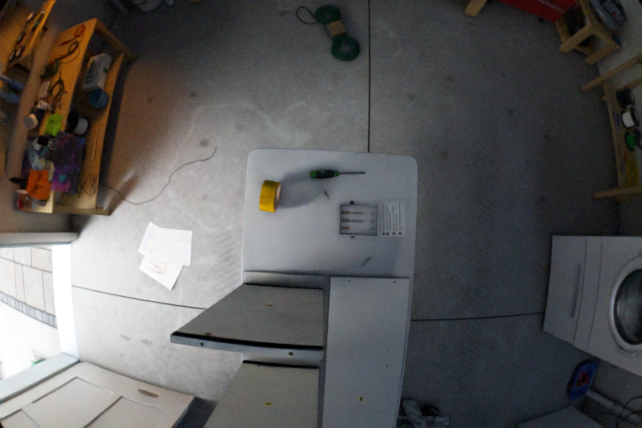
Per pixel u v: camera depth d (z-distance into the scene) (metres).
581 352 1.675
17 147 1.120
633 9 0.808
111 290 1.690
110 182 1.716
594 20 1.267
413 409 1.534
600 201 1.719
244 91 1.737
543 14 1.598
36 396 0.975
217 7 1.763
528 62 1.755
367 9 1.762
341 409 1.047
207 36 1.753
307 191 1.093
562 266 1.558
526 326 1.686
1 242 0.984
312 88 1.738
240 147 1.724
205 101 1.735
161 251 1.698
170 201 1.712
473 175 1.721
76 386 1.329
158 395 1.557
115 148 1.724
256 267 1.083
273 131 1.728
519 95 1.743
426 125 1.731
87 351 1.671
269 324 0.627
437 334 1.686
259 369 0.991
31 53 1.010
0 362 1.630
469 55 1.752
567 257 1.517
